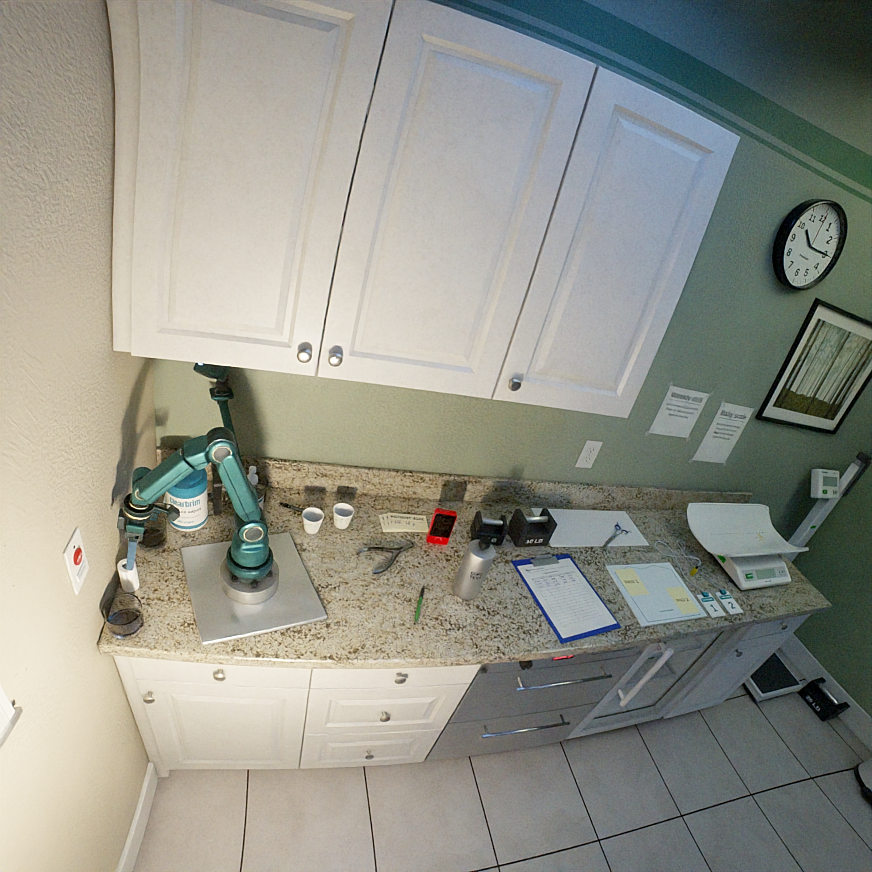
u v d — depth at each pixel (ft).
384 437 4.980
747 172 4.160
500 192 2.906
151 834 4.021
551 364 3.659
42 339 1.969
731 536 5.768
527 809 5.120
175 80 2.172
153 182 2.422
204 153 2.415
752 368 5.561
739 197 4.295
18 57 1.537
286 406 4.569
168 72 2.141
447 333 3.358
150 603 3.318
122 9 2.013
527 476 5.664
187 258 2.713
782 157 4.132
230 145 2.428
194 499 3.931
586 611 4.433
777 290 5.007
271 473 4.843
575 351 3.641
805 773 6.211
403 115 2.555
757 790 5.827
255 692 3.657
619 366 3.799
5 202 1.549
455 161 2.751
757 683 7.247
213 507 4.292
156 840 3.994
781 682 7.357
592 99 2.660
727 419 5.920
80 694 2.618
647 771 5.816
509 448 5.387
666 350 5.130
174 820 4.156
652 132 2.854
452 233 2.994
